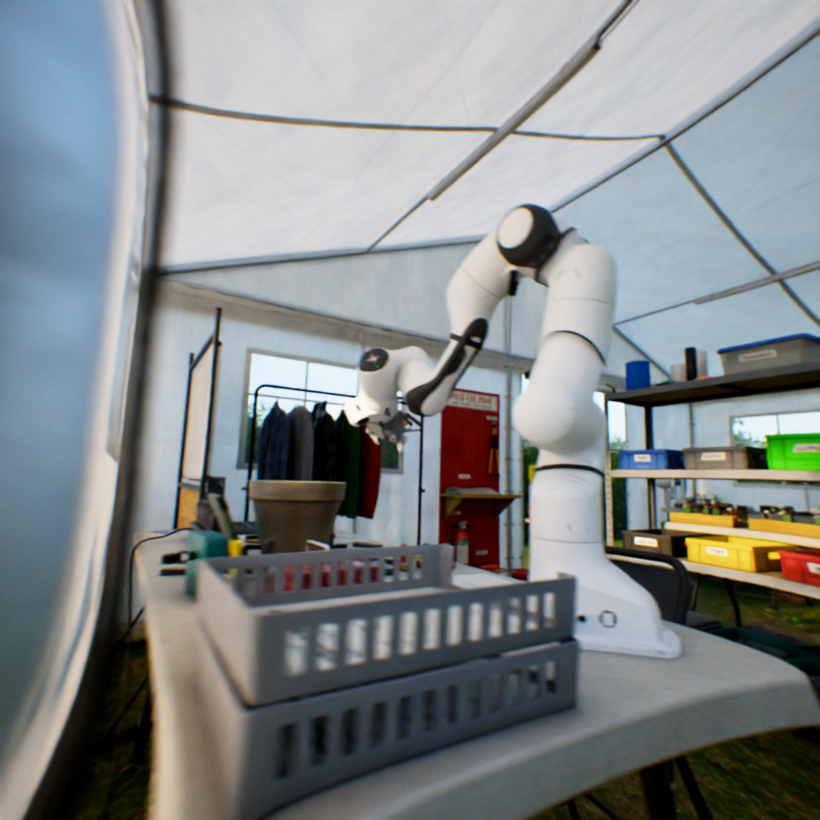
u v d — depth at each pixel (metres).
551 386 0.695
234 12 1.406
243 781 0.322
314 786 0.345
